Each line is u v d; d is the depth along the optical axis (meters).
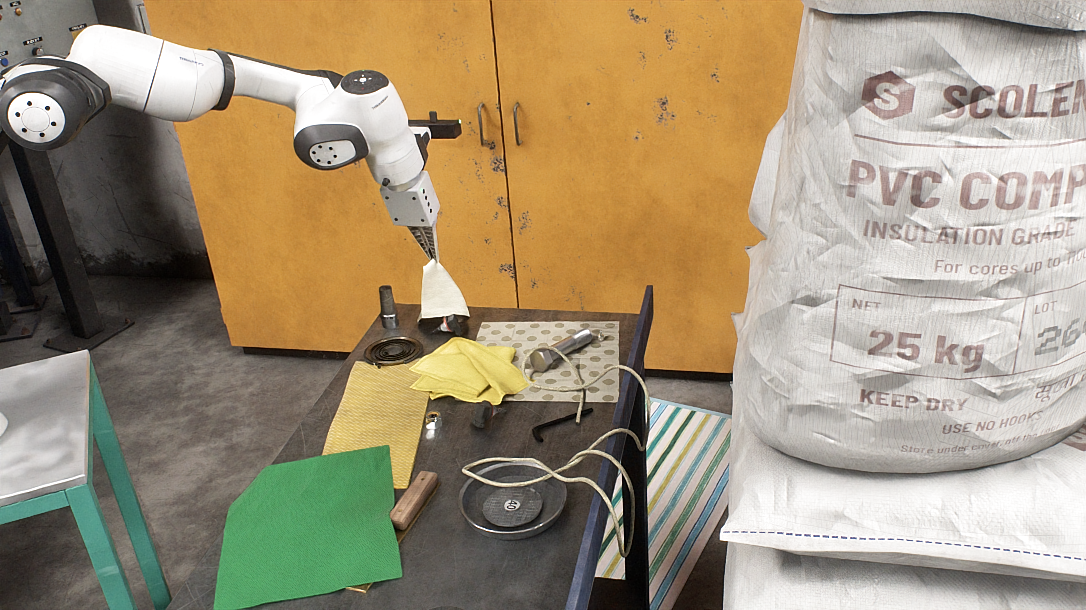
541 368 1.626
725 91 2.606
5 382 1.697
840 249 0.879
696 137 2.683
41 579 2.506
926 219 0.829
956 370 0.878
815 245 0.901
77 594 2.449
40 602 2.433
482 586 1.207
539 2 2.595
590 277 2.962
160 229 3.951
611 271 2.938
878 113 0.816
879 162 0.829
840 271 0.885
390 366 1.679
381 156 1.524
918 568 1.052
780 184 0.966
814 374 0.939
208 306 3.806
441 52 2.718
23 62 1.365
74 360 1.749
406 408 1.562
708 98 2.624
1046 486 0.962
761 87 2.581
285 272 3.190
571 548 1.256
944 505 0.968
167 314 3.769
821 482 1.003
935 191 0.816
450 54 2.715
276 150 2.977
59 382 1.684
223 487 2.792
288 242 3.130
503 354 1.657
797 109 0.920
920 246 0.840
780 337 0.962
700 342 2.992
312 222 3.075
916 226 0.835
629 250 2.891
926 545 0.966
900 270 0.856
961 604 1.025
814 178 0.886
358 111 1.461
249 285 3.246
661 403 3.010
